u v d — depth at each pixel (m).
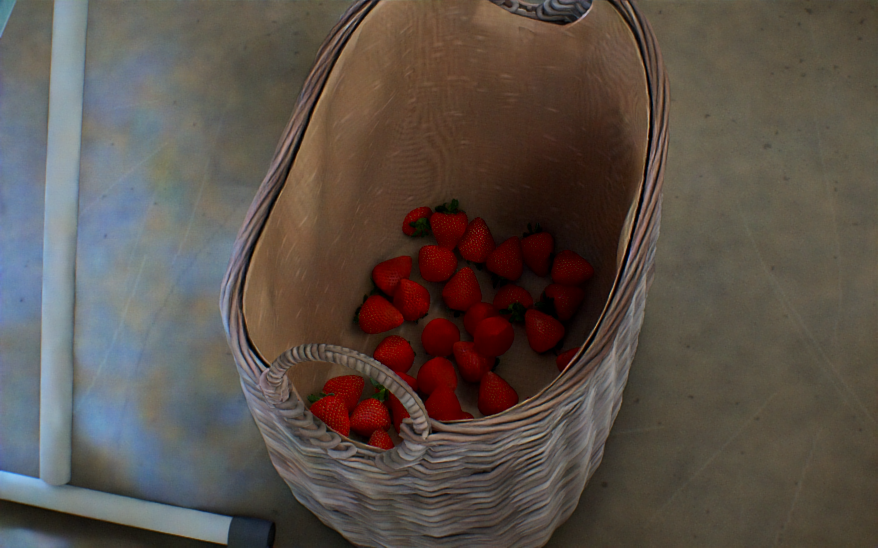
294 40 2.087
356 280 1.830
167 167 1.990
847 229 1.912
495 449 1.373
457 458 1.375
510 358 1.804
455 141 1.810
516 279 1.839
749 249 1.903
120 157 2.000
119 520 1.719
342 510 1.546
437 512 1.459
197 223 1.945
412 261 1.876
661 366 1.826
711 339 1.842
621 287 1.471
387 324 1.798
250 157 1.994
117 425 1.806
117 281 1.906
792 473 1.750
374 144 1.737
